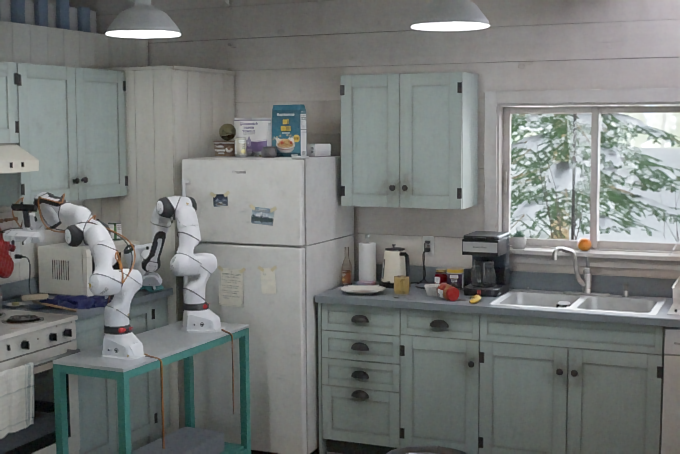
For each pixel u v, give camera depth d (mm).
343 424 5528
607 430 4947
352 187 5683
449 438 5286
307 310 5449
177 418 5824
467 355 5199
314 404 5569
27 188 5043
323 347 5528
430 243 5857
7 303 5185
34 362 4581
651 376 4832
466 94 5458
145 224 5799
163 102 5680
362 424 5482
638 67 5313
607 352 4908
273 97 6195
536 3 5500
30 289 5529
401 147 5545
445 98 5428
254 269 5480
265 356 5498
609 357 4906
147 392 5630
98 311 5125
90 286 4461
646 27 5279
